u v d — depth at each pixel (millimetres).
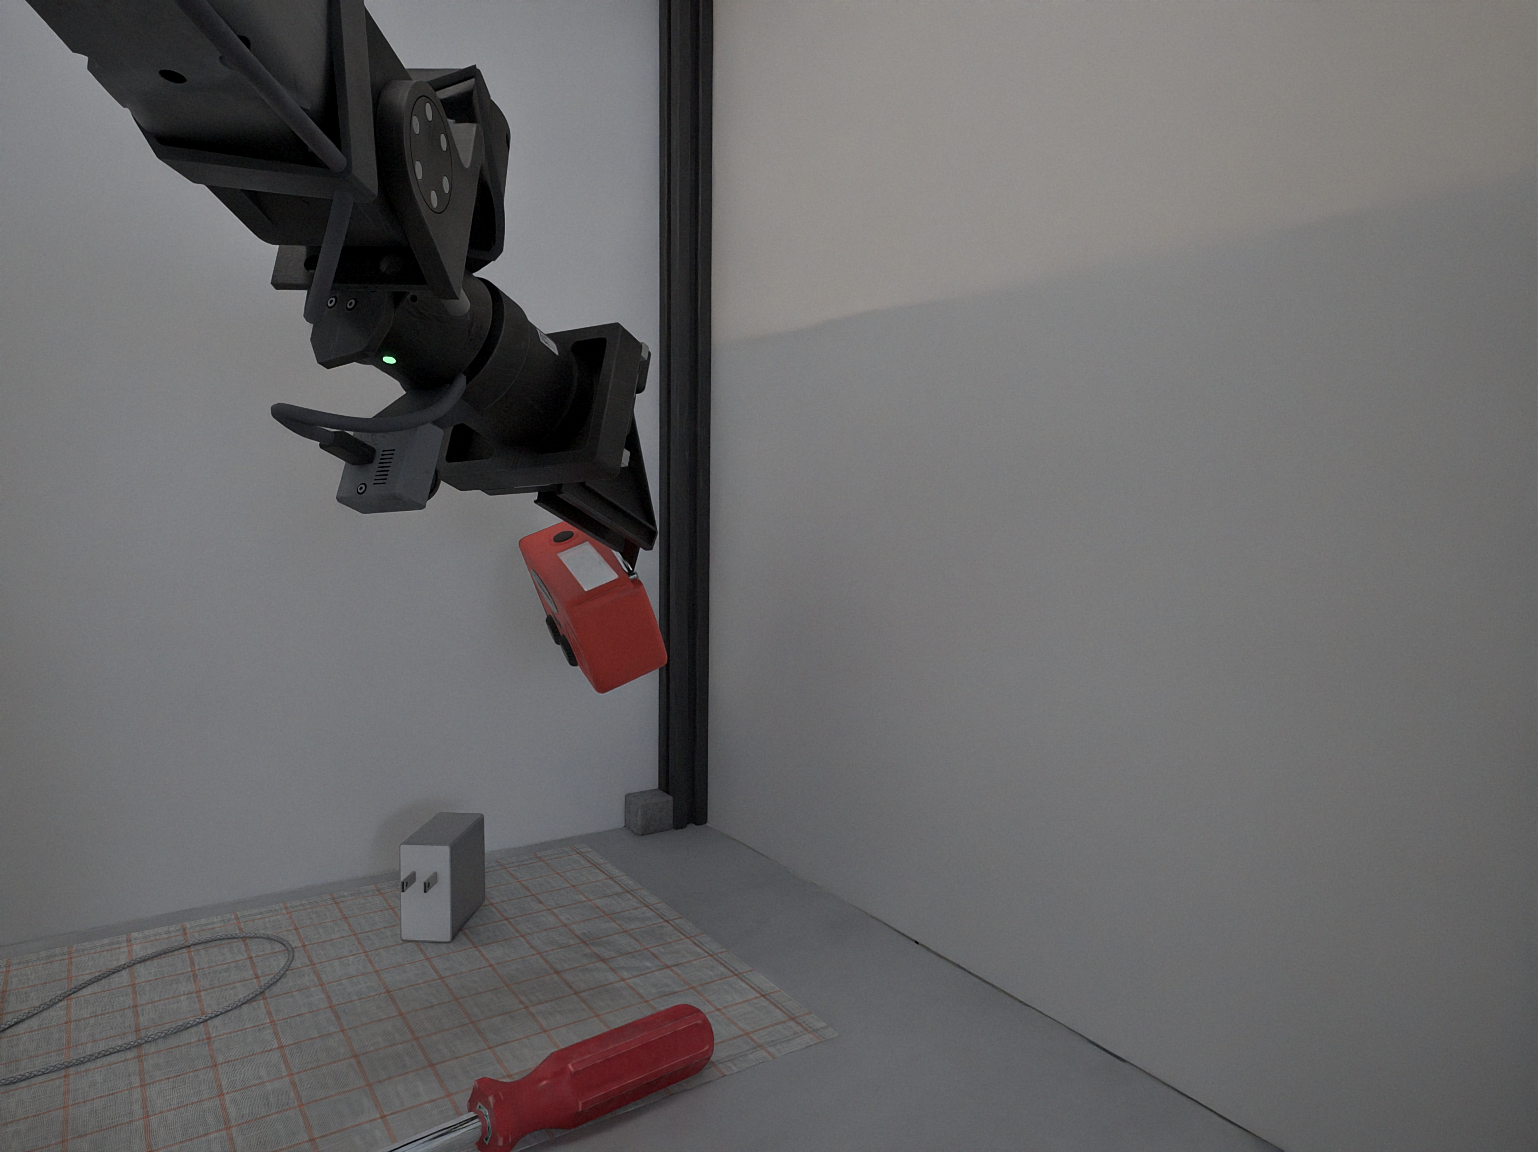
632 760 814
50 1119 443
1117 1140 435
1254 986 437
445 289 382
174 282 621
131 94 292
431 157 359
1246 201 426
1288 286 412
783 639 722
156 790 638
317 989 552
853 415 646
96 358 603
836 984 563
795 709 713
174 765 642
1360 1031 402
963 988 561
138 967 577
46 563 599
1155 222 461
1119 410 480
